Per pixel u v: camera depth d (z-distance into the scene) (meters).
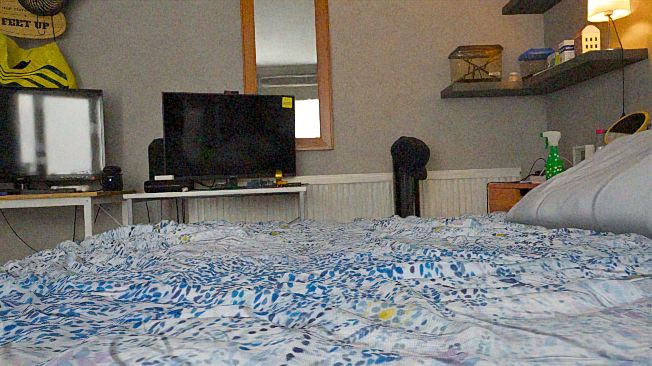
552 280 0.585
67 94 2.505
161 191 2.228
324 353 0.374
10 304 0.578
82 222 2.771
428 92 2.862
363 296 0.550
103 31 2.775
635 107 2.147
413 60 2.858
